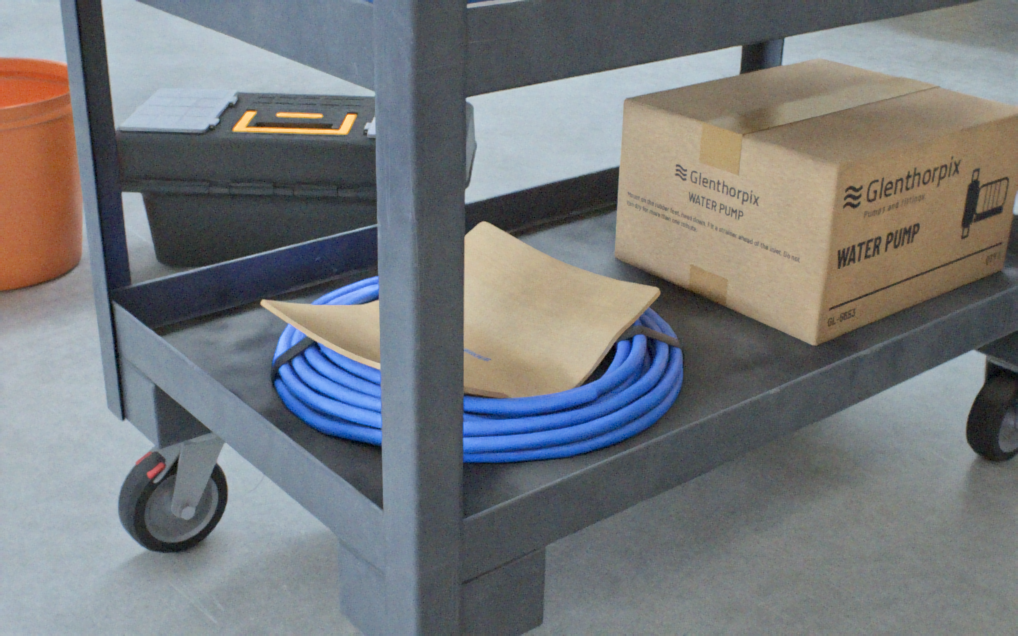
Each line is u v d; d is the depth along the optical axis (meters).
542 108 2.598
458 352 0.763
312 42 0.752
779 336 1.181
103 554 1.197
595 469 0.886
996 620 1.134
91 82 1.067
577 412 0.984
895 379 1.100
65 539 1.217
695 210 1.237
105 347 1.141
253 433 0.951
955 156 1.205
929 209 1.207
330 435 1.003
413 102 0.683
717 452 0.970
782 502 1.301
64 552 1.198
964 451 1.399
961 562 1.212
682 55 0.805
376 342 1.093
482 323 1.166
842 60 3.022
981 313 1.156
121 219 1.124
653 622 1.123
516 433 0.965
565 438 0.967
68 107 1.694
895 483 1.337
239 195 1.749
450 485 0.796
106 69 1.071
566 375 1.088
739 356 1.142
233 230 1.781
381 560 0.844
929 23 3.421
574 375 1.086
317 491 0.892
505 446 0.955
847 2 0.888
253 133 1.729
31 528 1.232
